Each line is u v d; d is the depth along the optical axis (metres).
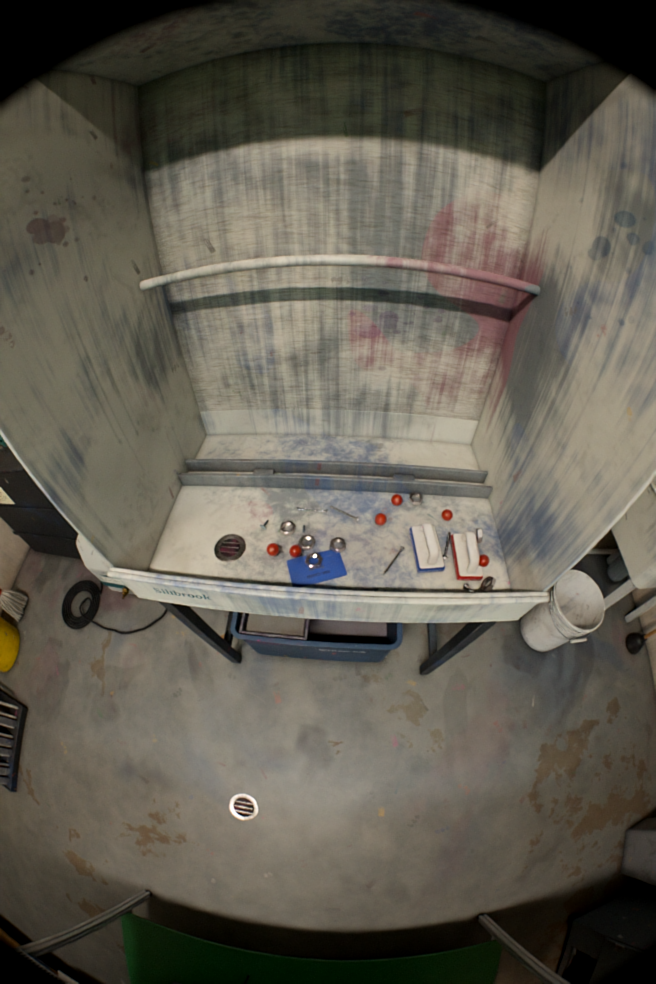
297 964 0.355
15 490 1.101
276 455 0.972
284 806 0.959
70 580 1.547
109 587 1.447
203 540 0.786
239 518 0.828
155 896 0.583
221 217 0.492
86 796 0.840
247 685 1.278
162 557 0.754
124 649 1.334
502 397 0.754
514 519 0.704
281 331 0.749
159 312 0.634
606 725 1.034
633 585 0.954
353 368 0.832
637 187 0.134
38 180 0.144
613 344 0.324
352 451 0.980
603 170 0.170
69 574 1.571
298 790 1.006
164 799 0.920
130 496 0.647
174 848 0.776
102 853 0.666
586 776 0.899
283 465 0.900
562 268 0.394
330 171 0.412
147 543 0.727
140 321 0.570
